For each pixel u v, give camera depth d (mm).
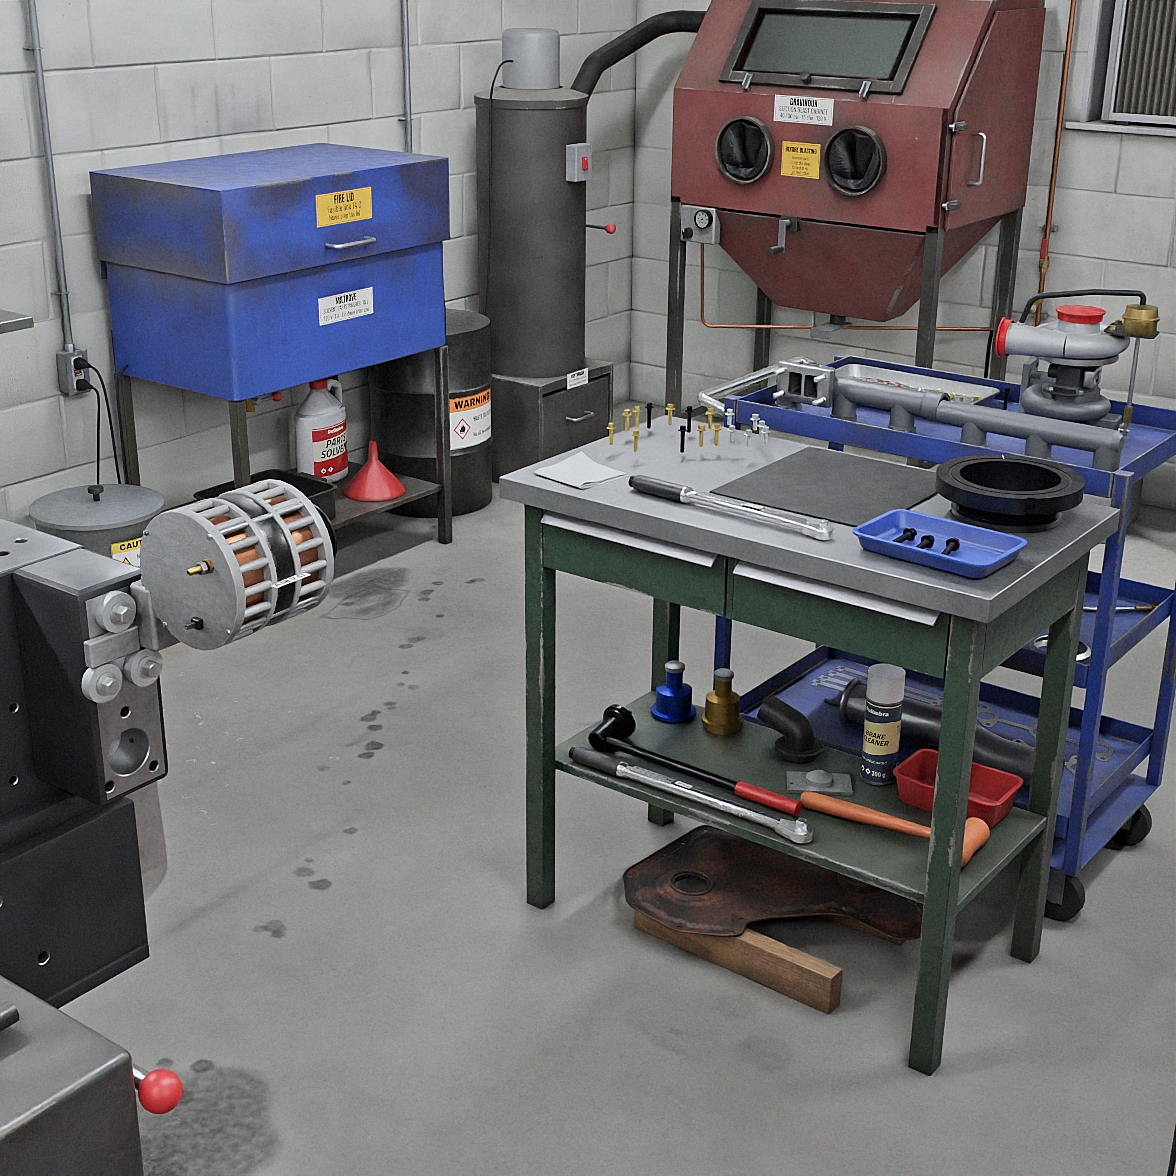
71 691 1482
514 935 3075
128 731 1553
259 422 5010
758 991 2921
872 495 2768
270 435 5059
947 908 2594
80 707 1481
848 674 3680
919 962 2655
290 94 4814
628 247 6314
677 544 2695
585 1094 2661
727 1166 2510
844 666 3719
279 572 1425
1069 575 2692
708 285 6178
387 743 3789
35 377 4346
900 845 2801
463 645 4306
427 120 5287
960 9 4829
